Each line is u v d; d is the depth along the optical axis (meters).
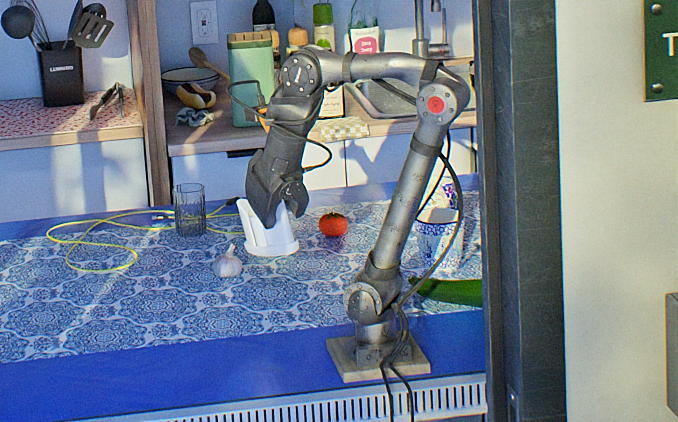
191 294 2.756
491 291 1.500
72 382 2.419
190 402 2.315
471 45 4.020
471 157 3.441
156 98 3.366
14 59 3.907
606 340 1.465
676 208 1.446
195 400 2.321
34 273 2.927
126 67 3.940
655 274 1.457
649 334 1.468
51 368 2.479
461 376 2.342
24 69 3.914
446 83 2.239
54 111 3.757
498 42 1.435
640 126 1.427
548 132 1.416
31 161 3.559
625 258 1.451
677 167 1.438
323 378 2.365
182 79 3.907
